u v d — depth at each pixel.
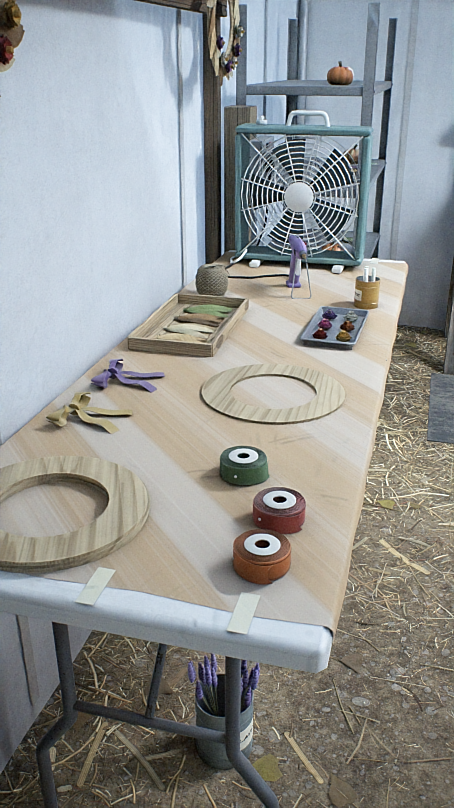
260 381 1.510
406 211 3.820
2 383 1.349
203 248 2.466
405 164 3.731
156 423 1.337
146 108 1.877
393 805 1.458
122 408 1.394
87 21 1.507
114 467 1.158
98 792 1.485
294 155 2.238
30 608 0.915
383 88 2.736
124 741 1.599
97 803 1.462
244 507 1.087
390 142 3.707
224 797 1.476
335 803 1.459
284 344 1.706
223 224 2.678
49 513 1.072
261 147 2.354
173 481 1.153
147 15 1.815
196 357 1.631
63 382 1.586
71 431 1.308
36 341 1.452
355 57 3.592
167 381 1.510
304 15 3.524
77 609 0.898
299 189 2.226
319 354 1.648
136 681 1.755
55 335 1.527
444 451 2.788
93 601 0.897
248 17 2.706
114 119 1.689
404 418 3.045
